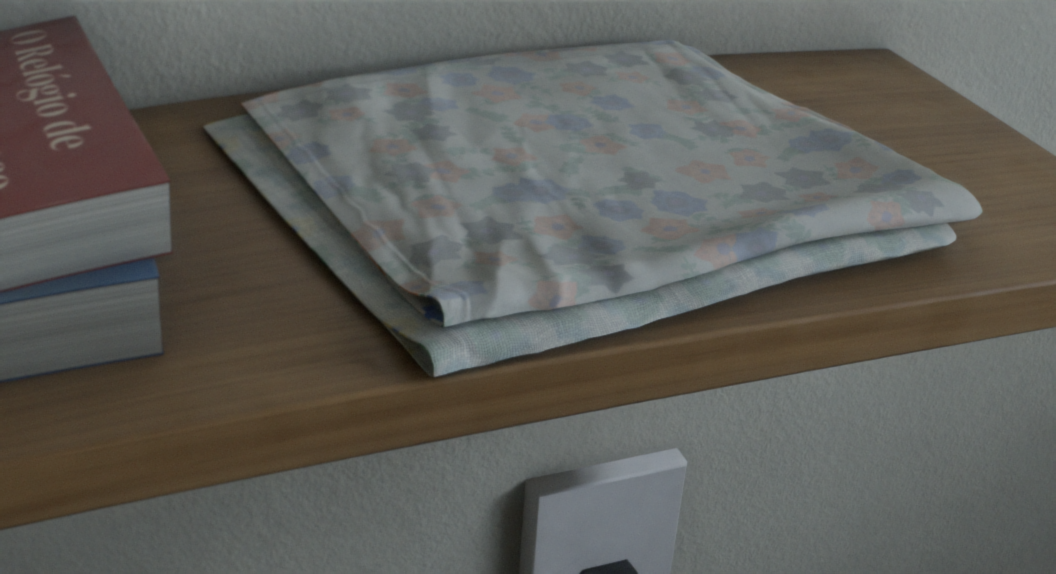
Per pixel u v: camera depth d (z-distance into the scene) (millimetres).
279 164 393
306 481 547
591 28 504
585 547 638
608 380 351
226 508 532
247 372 311
